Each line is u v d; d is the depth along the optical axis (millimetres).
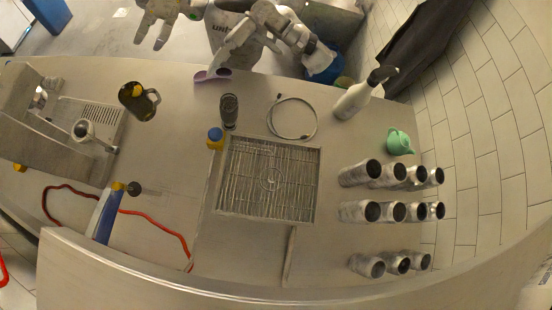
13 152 278
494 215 261
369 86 504
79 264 75
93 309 66
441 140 590
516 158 224
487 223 278
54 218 527
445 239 436
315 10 1398
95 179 552
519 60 208
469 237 332
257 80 730
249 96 705
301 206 528
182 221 551
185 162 618
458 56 500
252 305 72
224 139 586
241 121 670
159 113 681
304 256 509
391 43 937
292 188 548
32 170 588
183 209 565
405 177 440
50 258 74
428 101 693
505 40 253
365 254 456
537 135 149
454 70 530
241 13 562
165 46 1956
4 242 300
